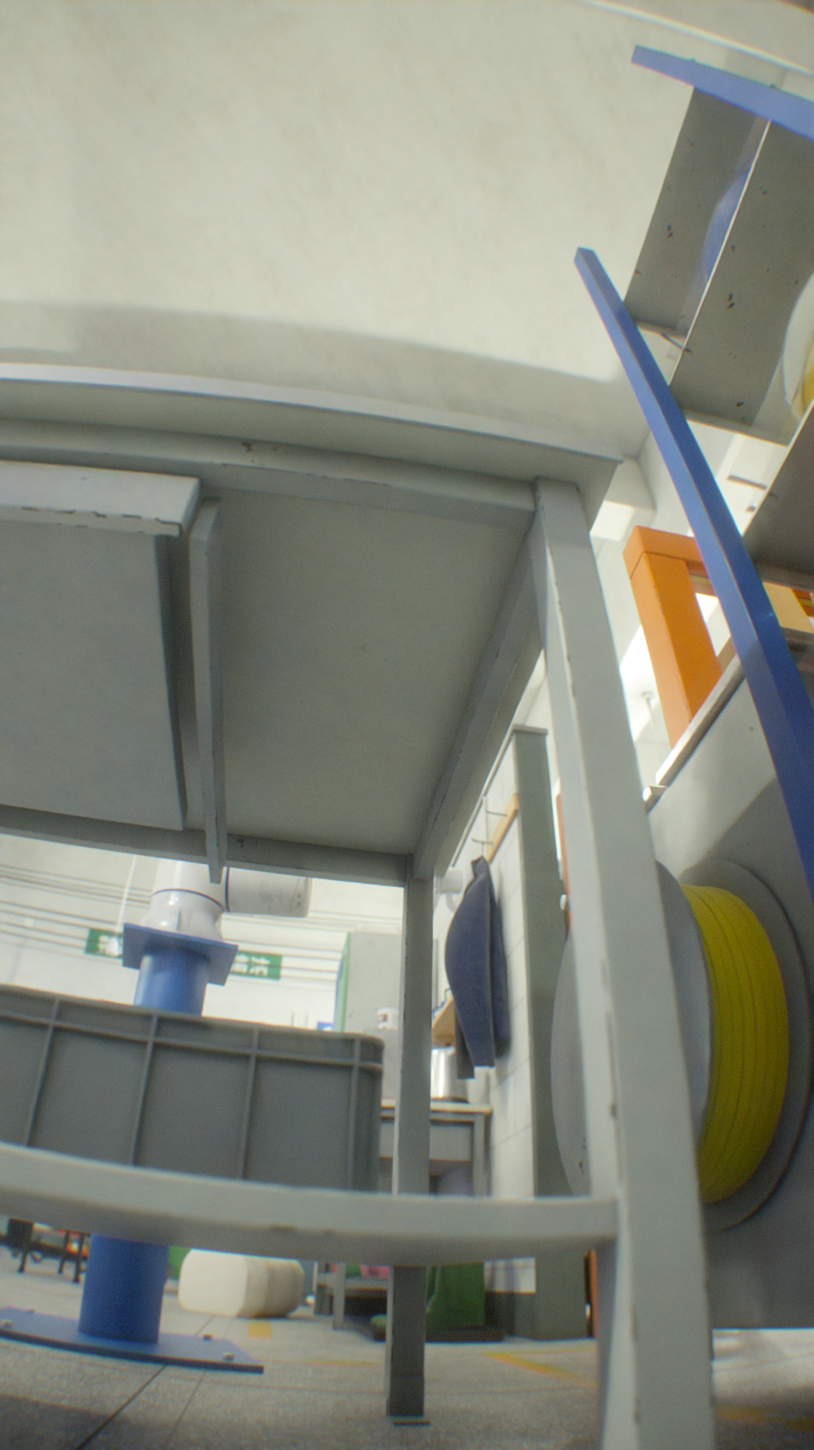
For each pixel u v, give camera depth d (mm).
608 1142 328
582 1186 755
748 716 782
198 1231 337
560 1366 1113
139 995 1442
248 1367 949
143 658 703
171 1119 472
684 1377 251
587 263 1316
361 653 833
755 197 773
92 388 596
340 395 626
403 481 626
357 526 704
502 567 735
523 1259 1874
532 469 649
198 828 1125
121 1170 285
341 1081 508
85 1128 457
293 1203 289
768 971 647
